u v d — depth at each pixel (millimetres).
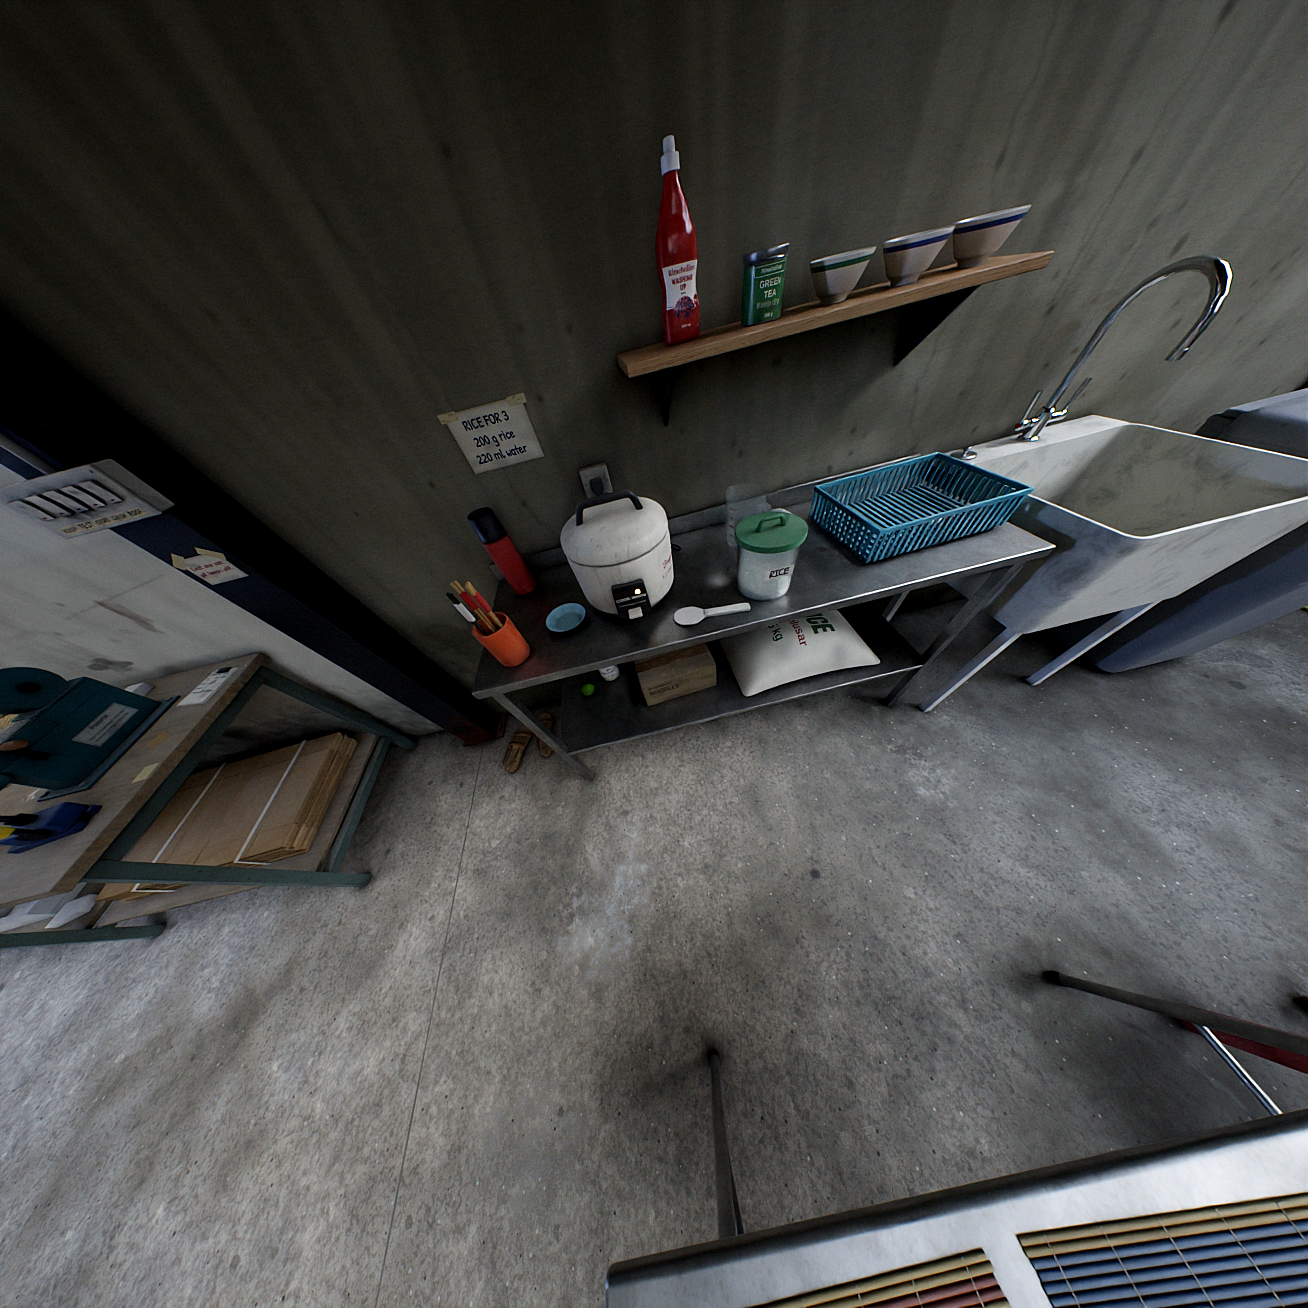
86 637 979
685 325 615
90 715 883
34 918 1208
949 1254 306
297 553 896
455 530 936
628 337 690
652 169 539
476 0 419
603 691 1321
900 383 855
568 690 1357
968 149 583
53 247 495
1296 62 576
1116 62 542
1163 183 661
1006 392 923
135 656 1059
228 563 759
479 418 747
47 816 723
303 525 853
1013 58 522
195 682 1070
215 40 409
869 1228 321
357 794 1369
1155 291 802
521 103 476
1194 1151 318
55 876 686
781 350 755
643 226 582
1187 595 1053
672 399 790
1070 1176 321
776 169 561
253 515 815
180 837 1238
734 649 1276
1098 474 1033
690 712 1188
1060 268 734
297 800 1254
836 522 923
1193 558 762
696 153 535
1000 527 814
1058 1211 310
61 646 986
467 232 553
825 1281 308
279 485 777
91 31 394
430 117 472
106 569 847
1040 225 675
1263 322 906
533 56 452
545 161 515
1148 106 583
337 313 594
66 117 427
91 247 500
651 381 755
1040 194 641
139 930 1269
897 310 738
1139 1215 303
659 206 569
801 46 482
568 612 891
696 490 977
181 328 575
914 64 510
